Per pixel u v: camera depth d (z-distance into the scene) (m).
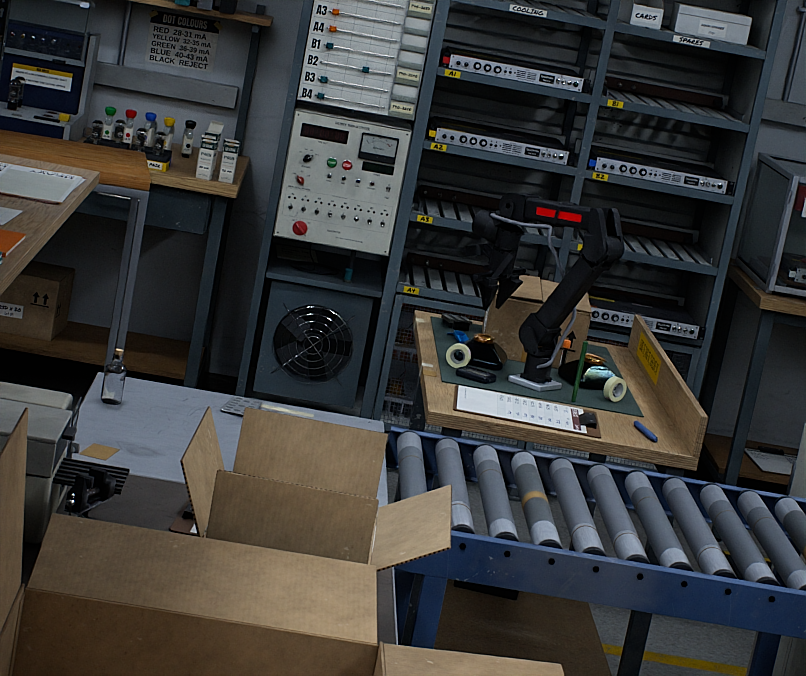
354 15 6.476
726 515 3.813
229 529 2.598
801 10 7.092
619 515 3.671
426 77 6.522
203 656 2.347
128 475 3.350
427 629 3.430
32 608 2.326
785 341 7.375
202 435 2.770
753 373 6.674
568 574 3.415
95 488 2.880
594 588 3.421
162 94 7.081
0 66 5.119
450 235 7.236
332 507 2.582
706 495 3.966
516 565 3.409
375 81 6.537
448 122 6.789
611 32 6.506
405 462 3.769
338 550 2.600
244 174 6.865
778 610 3.438
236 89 7.083
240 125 7.110
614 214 4.513
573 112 7.129
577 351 4.848
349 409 6.957
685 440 4.366
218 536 2.602
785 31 7.136
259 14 7.007
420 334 4.966
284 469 2.907
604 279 7.283
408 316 7.321
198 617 2.337
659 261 6.670
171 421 3.724
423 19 6.499
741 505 3.977
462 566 3.408
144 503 3.222
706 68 7.131
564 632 4.865
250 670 2.353
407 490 3.595
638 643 4.379
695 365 6.730
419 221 6.622
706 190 6.634
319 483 2.907
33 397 3.090
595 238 4.471
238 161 7.003
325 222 6.618
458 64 6.514
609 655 5.526
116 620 2.333
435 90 7.125
